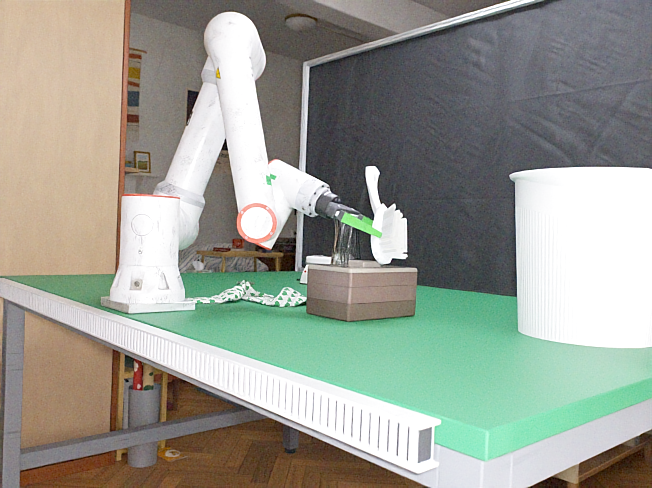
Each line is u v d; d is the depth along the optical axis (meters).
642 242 0.974
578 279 0.993
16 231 2.067
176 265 1.235
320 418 0.657
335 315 1.170
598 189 0.971
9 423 1.800
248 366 0.757
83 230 2.219
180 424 2.176
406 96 2.147
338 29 4.989
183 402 3.202
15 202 2.061
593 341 0.989
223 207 5.422
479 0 4.264
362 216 1.289
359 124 2.328
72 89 2.173
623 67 1.579
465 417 0.568
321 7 3.798
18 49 2.049
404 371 0.750
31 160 2.090
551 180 1.010
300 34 5.154
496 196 1.862
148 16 4.861
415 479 0.602
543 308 1.037
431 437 0.566
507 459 0.571
